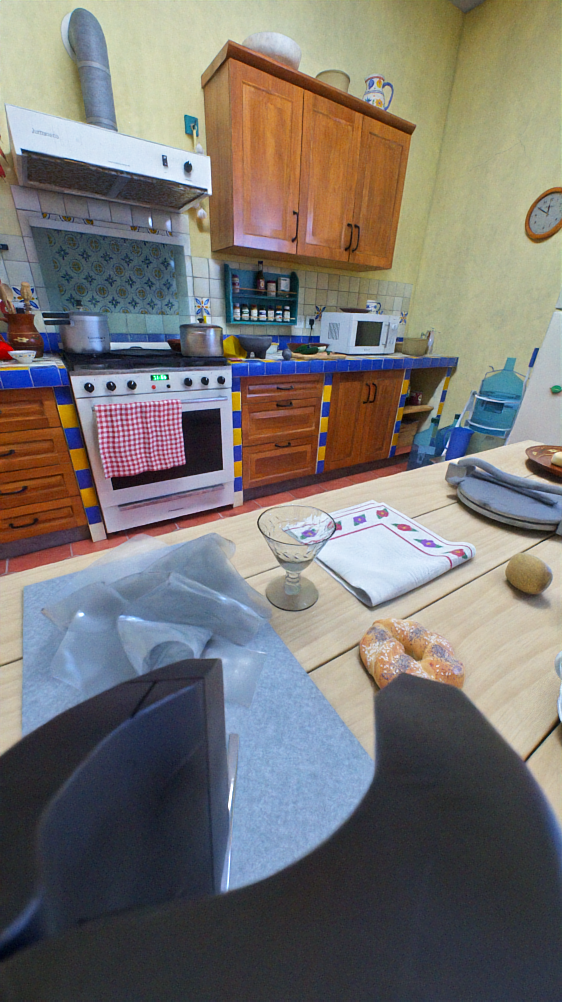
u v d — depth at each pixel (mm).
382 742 60
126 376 1627
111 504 1846
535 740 283
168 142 1822
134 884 68
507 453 922
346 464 2741
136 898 69
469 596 431
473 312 2739
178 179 1547
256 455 2265
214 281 2214
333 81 1899
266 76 1662
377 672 311
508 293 2508
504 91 2254
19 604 388
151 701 76
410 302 3136
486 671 338
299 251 2101
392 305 3034
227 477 2157
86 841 56
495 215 2462
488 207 2487
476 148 2462
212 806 96
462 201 2619
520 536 559
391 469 3053
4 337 1801
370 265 2396
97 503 1847
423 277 3016
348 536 531
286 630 372
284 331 2608
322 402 2359
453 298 2843
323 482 2753
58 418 1595
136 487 1879
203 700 91
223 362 1957
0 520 1650
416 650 334
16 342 1673
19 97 1500
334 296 2703
